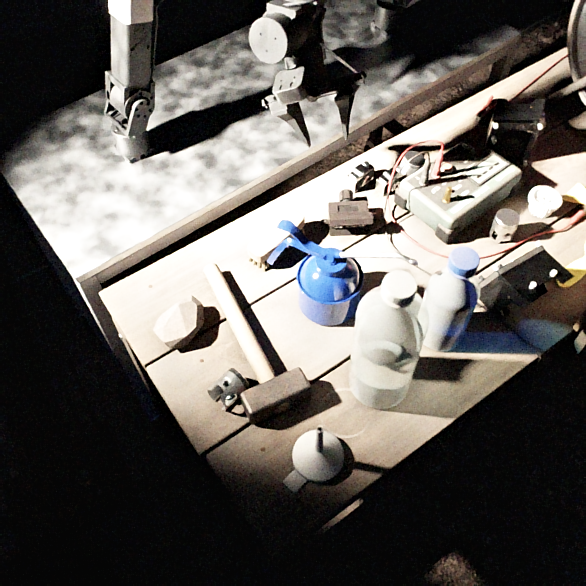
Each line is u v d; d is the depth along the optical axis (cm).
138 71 99.0
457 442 147.3
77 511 138.6
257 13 255.4
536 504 138.7
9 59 238.1
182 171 108.9
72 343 164.0
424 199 102.0
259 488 79.8
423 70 125.4
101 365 160.1
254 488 79.8
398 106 121.7
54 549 118.0
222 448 82.9
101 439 148.4
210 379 89.0
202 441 83.5
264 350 91.7
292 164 111.7
